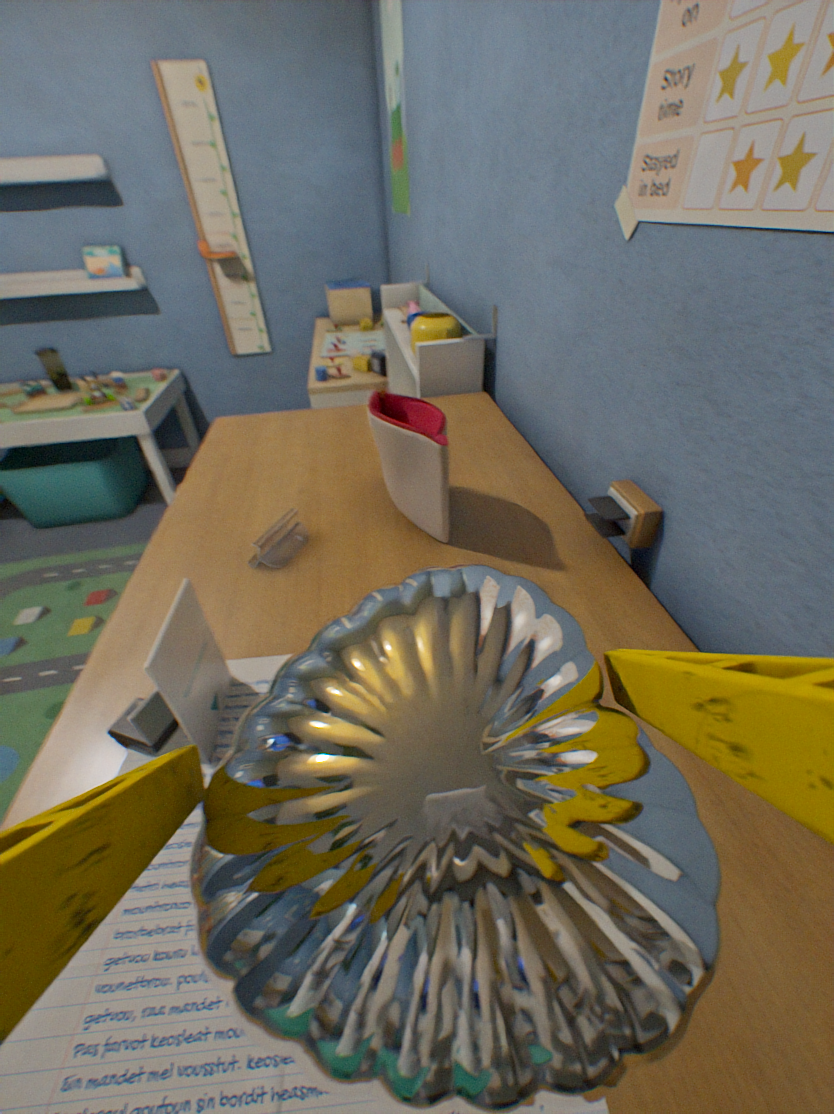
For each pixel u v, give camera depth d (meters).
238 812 0.075
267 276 1.876
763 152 0.221
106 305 1.853
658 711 0.078
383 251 1.885
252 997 0.065
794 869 0.195
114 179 1.634
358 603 0.098
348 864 0.065
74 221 1.686
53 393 1.862
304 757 0.074
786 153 0.210
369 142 1.677
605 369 0.386
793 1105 0.146
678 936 0.062
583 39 0.358
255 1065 0.157
